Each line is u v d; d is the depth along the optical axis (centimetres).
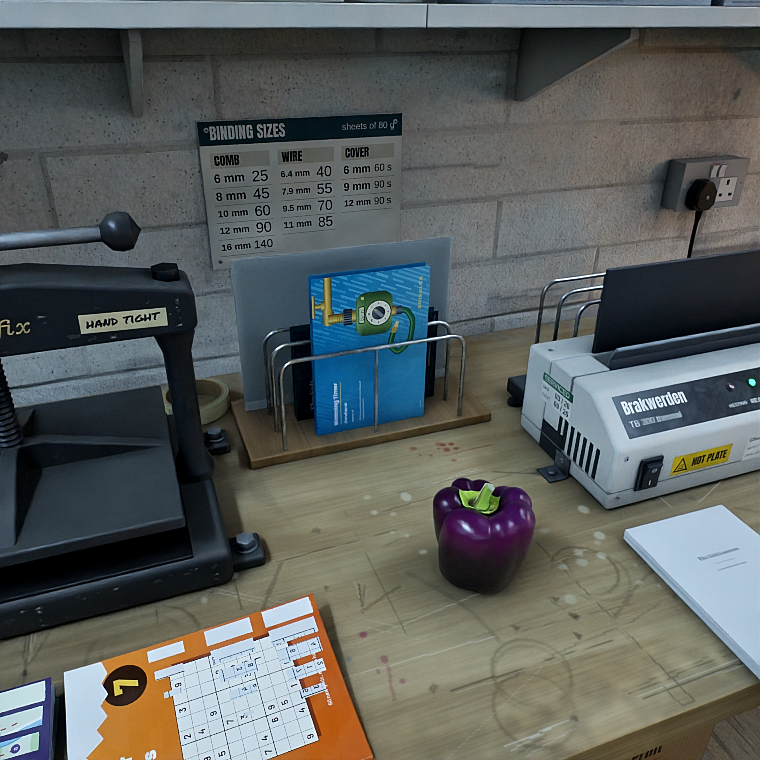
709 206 120.3
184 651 56.8
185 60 87.6
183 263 99.4
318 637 58.5
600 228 122.9
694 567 67.2
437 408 93.0
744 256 84.1
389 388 87.2
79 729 51.4
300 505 76.9
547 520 74.9
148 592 63.0
